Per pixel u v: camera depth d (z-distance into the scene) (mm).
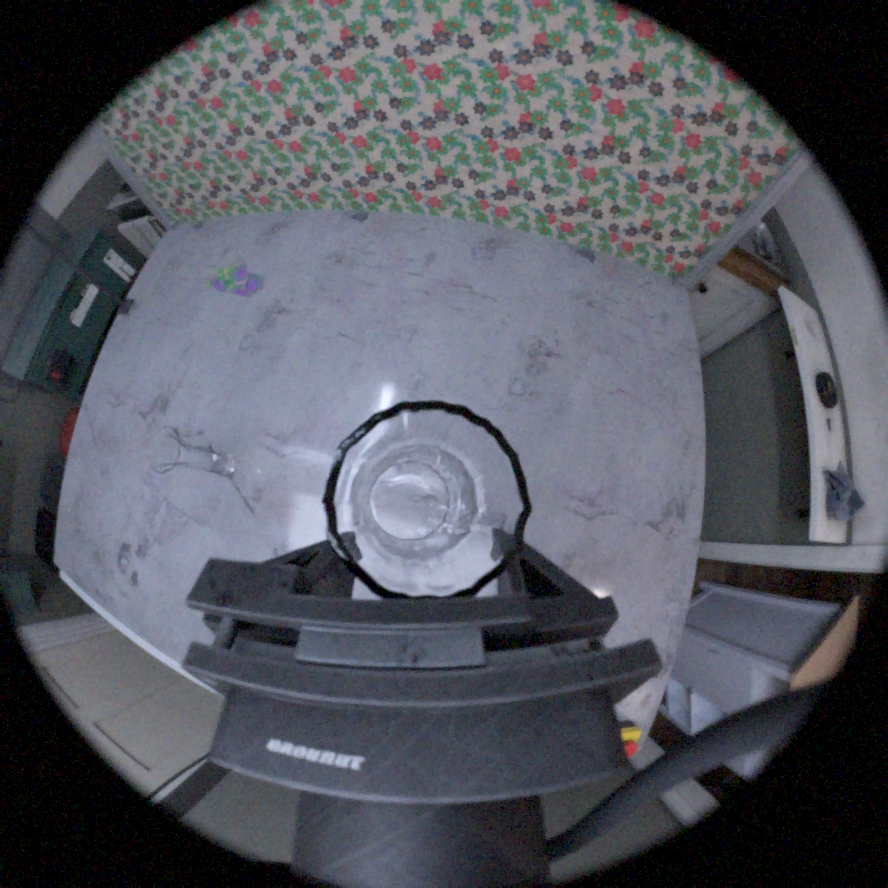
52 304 670
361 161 613
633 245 686
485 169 596
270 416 641
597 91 340
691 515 590
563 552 579
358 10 239
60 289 686
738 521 834
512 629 61
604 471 615
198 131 465
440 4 230
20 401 790
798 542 549
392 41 309
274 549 579
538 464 619
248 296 711
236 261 748
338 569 100
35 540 876
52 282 706
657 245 654
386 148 571
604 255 748
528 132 476
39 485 953
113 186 947
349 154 592
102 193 899
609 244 714
